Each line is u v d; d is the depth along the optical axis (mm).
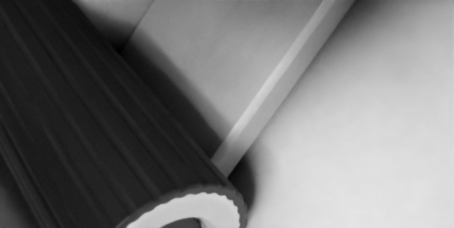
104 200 212
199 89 317
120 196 212
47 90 250
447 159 254
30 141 242
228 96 305
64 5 299
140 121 237
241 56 305
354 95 287
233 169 320
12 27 280
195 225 239
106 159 222
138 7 351
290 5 294
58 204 223
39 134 239
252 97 296
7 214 286
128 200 210
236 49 308
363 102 284
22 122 248
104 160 222
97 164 222
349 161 282
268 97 296
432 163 258
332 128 291
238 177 317
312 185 291
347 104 288
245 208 243
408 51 275
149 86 339
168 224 229
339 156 285
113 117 236
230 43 311
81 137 231
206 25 323
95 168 220
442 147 257
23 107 250
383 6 287
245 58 303
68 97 244
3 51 273
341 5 287
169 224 229
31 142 242
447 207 250
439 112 260
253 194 309
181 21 335
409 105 270
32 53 264
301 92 305
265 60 296
